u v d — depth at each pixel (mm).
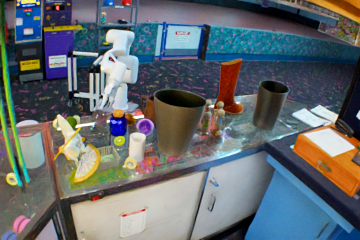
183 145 1335
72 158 1176
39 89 3899
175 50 6119
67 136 1223
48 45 3883
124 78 1853
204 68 5944
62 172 2423
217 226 1852
